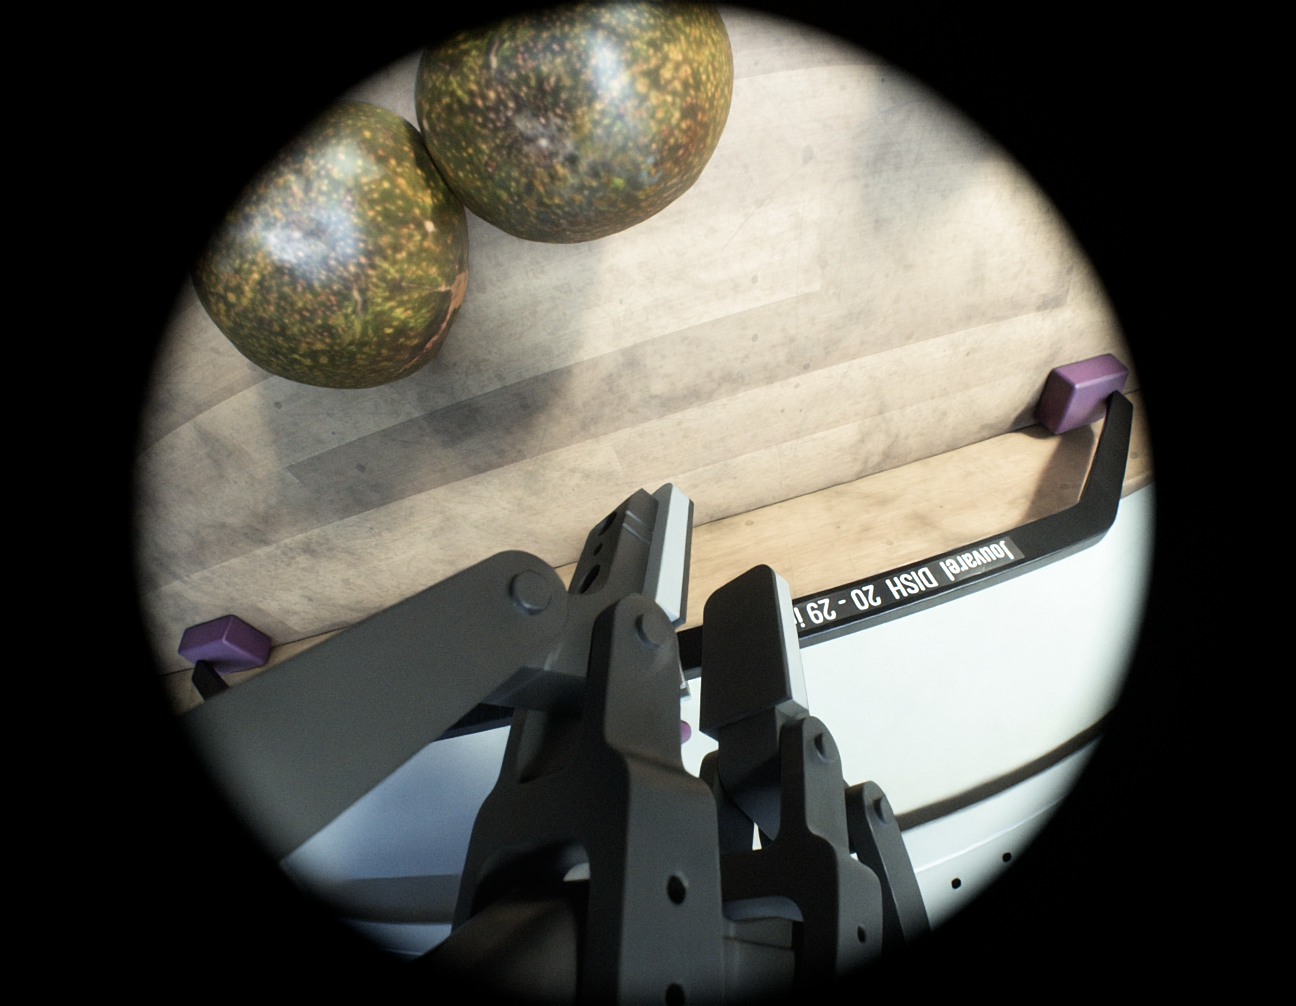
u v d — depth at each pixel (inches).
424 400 7.61
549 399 8.04
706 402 8.68
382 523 9.48
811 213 6.41
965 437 10.71
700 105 3.03
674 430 9.04
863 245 6.88
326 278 3.28
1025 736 7.23
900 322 8.04
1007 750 7.19
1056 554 7.27
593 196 3.32
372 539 9.77
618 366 7.81
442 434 8.17
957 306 7.94
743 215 6.32
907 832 6.33
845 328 7.98
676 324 7.43
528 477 9.27
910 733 7.90
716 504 10.91
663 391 8.33
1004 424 10.61
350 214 3.11
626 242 6.36
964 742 7.52
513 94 2.69
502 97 2.71
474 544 10.46
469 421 8.08
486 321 6.84
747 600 4.11
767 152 5.72
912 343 8.43
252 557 9.48
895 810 7.15
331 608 11.30
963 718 7.79
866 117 5.46
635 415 8.61
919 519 9.87
